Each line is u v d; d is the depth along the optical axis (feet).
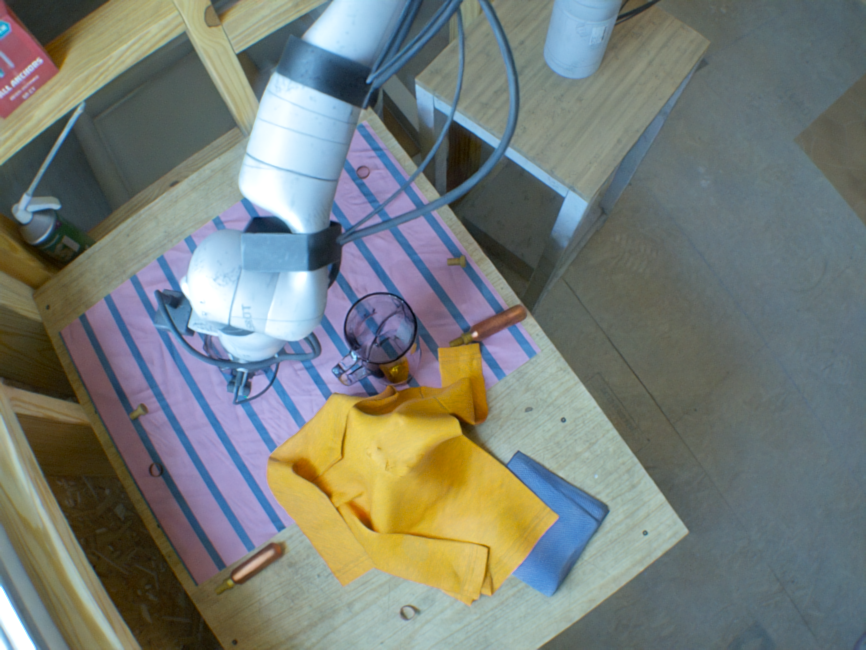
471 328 2.797
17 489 1.974
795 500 5.339
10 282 2.754
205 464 2.726
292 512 2.663
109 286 2.927
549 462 2.724
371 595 2.600
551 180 3.110
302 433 2.718
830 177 6.075
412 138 6.025
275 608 2.586
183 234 2.981
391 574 2.602
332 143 1.399
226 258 1.448
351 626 2.568
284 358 2.082
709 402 5.570
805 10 6.629
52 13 4.834
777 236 5.933
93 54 2.149
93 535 2.983
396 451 2.392
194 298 1.479
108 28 2.176
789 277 5.830
